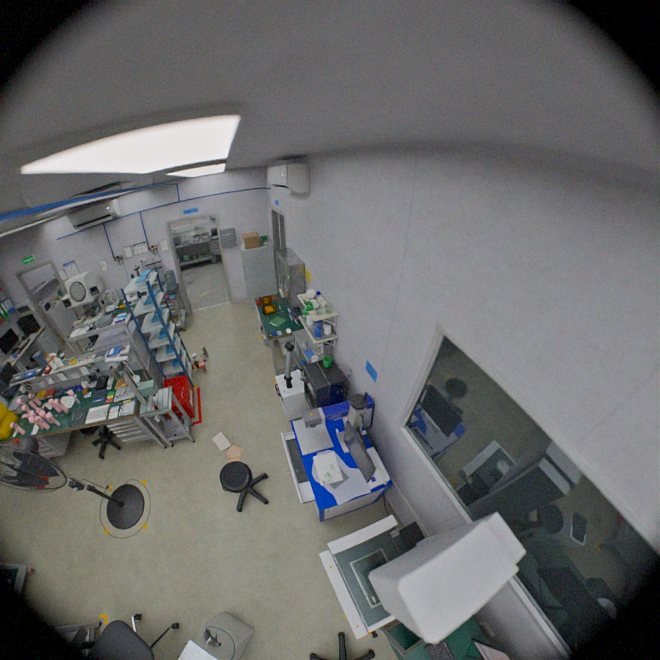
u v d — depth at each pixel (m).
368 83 0.293
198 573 1.350
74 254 2.942
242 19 0.116
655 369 0.276
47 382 1.817
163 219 3.553
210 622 0.859
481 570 0.491
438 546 0.695
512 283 0.683
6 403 1.881
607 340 0.398
